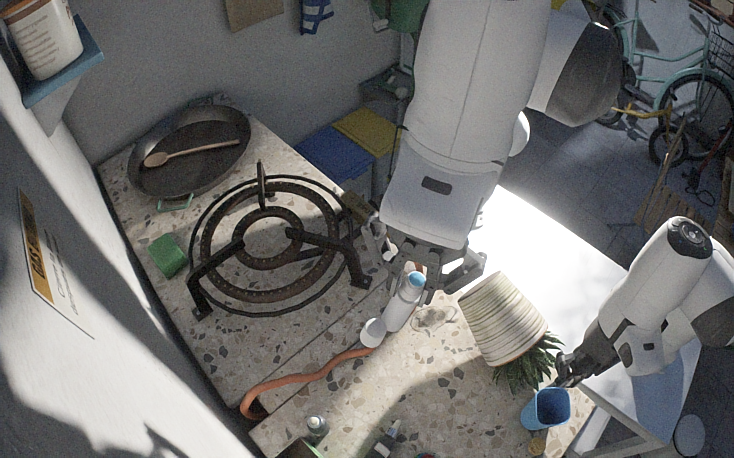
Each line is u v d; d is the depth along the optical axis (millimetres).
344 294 786
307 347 718
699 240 346
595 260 1003
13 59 479
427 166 280
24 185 316
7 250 208
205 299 737
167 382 445
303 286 701
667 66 2343
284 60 1370
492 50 211
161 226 893
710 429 1195
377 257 419
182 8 964
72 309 280
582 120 297
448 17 213
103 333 332
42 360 179
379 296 782
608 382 792
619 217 1958
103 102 957
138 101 1047
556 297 940
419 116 273
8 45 467
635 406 746
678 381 766
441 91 242
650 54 2169
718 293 354
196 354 703
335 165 1538
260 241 865
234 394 659
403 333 734
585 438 1102
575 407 626
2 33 439
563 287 956
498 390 659
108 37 850
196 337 725
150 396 343
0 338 144
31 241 263
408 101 2107
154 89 1066
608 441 1261
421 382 675
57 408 162
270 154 1035
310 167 1001
